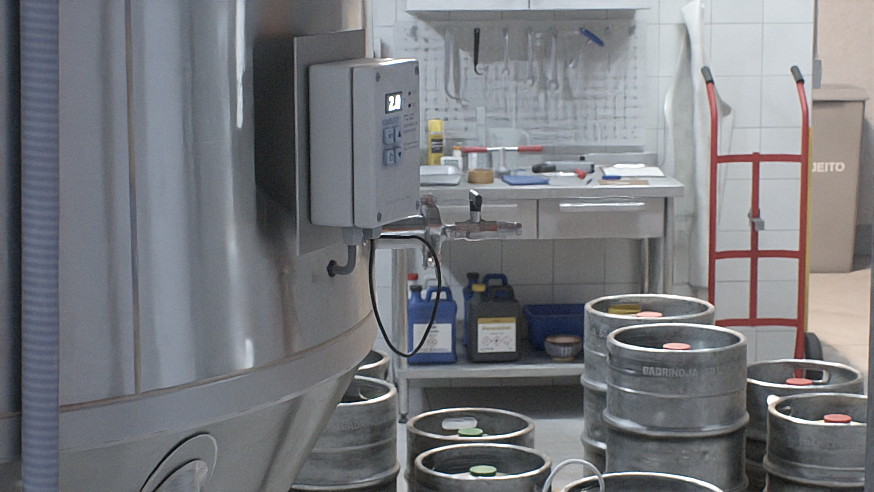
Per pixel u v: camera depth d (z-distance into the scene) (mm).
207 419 1976
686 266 8163
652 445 5353
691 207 8112
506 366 7617
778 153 8116
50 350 1815
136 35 1869
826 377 8319
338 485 5361
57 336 1822
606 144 8035
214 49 1937
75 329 1866
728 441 5382
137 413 1915
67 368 1866
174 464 1976
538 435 7427
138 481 1964
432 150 7885
